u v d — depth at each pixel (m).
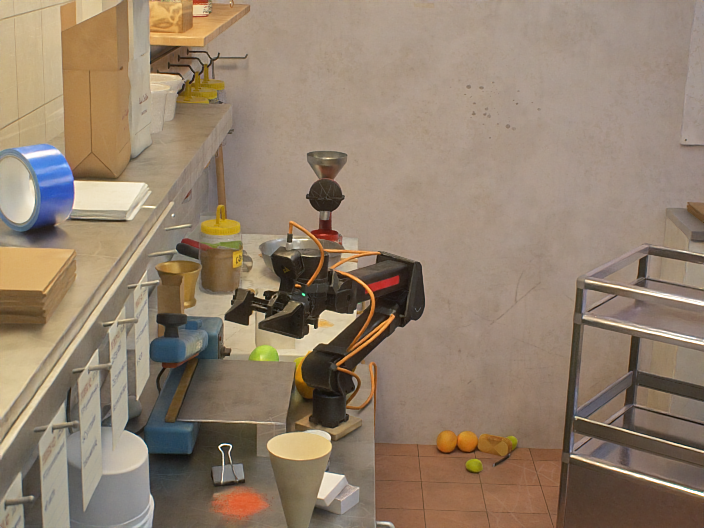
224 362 2.345
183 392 2.189
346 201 4.092
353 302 2.150
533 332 4.209
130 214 1.483
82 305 1.141
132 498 1.283
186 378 2.255
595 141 4.025
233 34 3.945
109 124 1.669
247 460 2.075
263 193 4.088
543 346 4.223
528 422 4.301
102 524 1.273
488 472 4.125
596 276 3.072
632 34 3.929
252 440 2.155
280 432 2.077
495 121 4.011
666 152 4.032
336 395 2.179
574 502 3.168
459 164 4.052
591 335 4.210
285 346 2.616
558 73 3.966
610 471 3.081
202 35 2.450
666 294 2.903
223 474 1.986
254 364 2.340
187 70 3.347
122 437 1.324
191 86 3.157
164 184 1.665
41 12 1.892
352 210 4.100
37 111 1.888
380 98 3.996
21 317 1.085
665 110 3.994
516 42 3.940
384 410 4.296
